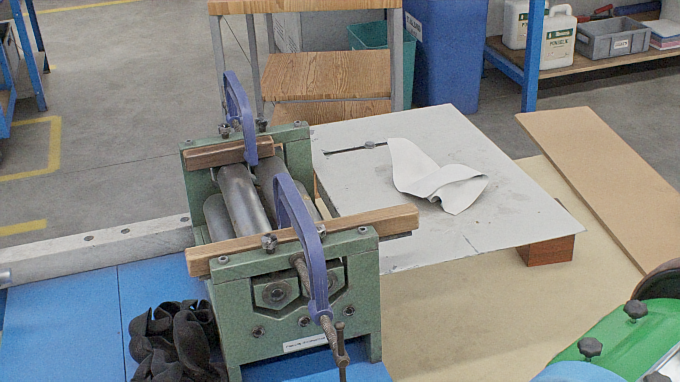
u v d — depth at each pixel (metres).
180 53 4.511
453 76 3.447
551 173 1.727
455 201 1.153
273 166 1.177
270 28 3.017
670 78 3.828
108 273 1.266
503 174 1.237
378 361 1.050
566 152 1.784
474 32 3.361
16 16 3.618
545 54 3.434
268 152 1.197
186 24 4.983
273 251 0.920
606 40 3.510
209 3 1.948
